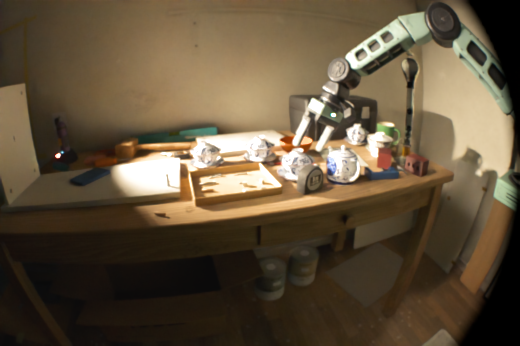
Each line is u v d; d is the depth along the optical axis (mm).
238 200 669
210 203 658
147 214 629
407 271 875
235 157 985
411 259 857
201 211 632
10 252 594
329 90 657
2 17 890
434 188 739
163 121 1261
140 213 634
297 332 1037
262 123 1337
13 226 559
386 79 1354
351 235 1668
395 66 1334
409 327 873
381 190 653
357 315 1055
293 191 698
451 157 1237
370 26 1232
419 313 927
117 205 677
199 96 1249
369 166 822
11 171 673
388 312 967
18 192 705
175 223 587
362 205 650
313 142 1116
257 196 676
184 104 1250
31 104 1108
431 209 766
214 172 836
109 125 1224
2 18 892
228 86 1253
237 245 683
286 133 1280
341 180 698
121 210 651
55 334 713
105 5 1023
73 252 623
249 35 1183
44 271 1418
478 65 335
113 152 1147
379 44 539
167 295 1318
